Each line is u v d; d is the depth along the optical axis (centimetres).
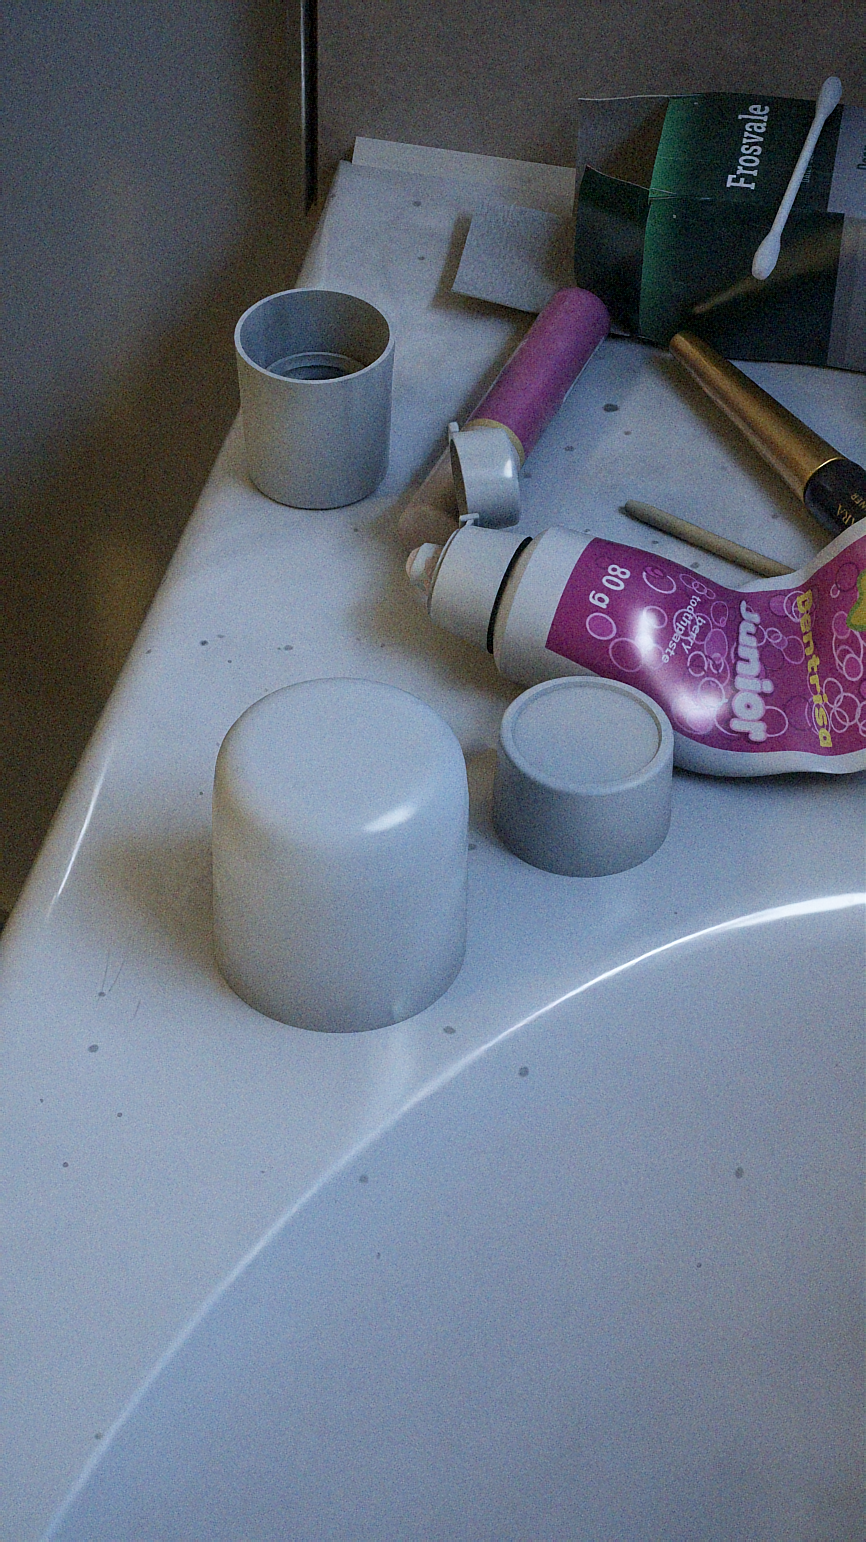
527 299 78.7
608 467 75.0
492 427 73.5
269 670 70.0
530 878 65.9
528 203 82.2
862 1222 66.8
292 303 73.6
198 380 90.6
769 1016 65.6
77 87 85.3
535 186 82.6
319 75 82.3
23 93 85.8
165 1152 60.8
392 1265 61.6
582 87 80.9
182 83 84.6
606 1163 64.5
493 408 73.9
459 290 78.2
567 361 75.6
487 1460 63.6
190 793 67.4
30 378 91.9
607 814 65.0
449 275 80.0
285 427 72.2
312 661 70.3
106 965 64.1
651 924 65.1
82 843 66.4
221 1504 58.5
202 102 84.8
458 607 68.5
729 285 76.4
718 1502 66.4
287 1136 61.2
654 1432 65.8
